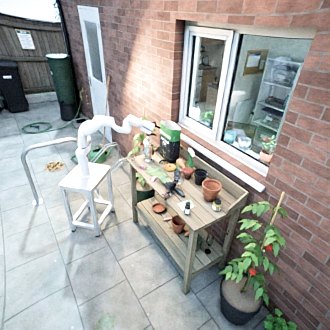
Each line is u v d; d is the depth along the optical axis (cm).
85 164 235.2
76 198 314.1
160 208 265.3
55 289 213.6
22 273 225.8
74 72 522.5
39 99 608.4
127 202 311.2
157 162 234.6
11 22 521.6
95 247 251.4
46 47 569.3
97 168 257.2
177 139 221.2
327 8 116.7
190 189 200.9
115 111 379.8
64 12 455.9
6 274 225.6
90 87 455.2
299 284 170.8
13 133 463.1
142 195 291.2
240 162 194.5
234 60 176.5
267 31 149.9
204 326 193.1
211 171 209.8
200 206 183.9
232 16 155.5
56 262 235.3
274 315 201.8
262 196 175.8
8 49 538.5
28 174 279.5
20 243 252.8
